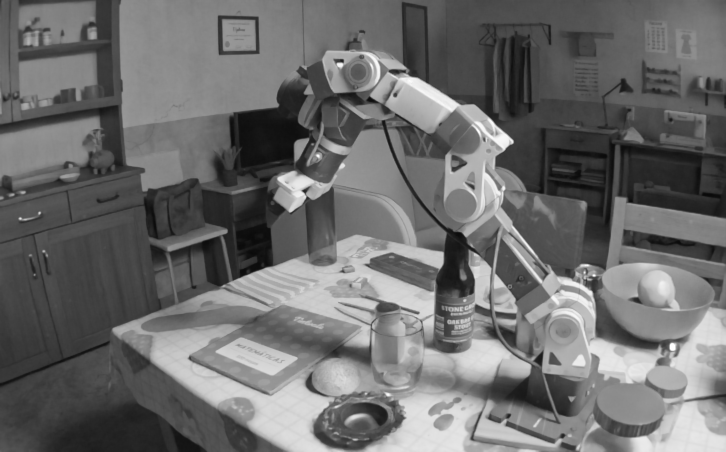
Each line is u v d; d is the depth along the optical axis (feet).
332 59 2.019
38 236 6.197
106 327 7.280
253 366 2.564
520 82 13.930
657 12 11.937
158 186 8.941
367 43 13.306
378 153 7.848
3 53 5.625
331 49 12.298
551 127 13.711
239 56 10.187
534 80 14.008
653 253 4.202
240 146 10.021
